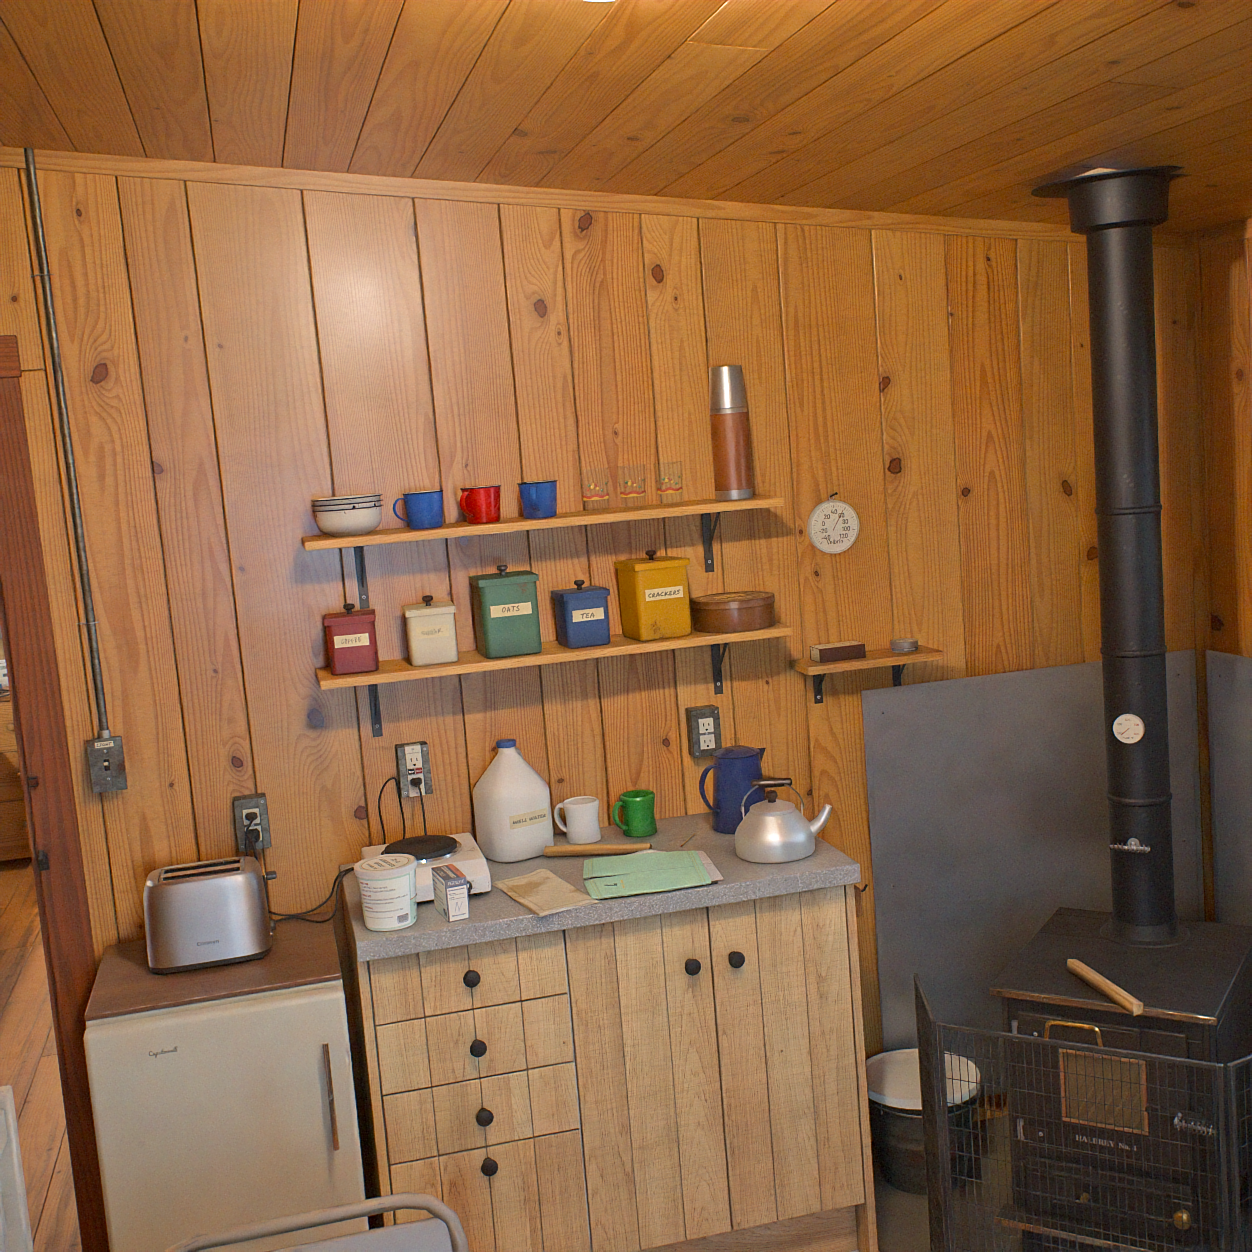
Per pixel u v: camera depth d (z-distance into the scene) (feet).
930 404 11.811
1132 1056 8.973
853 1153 10.425
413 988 9.546
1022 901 12.351
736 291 11.336
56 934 10.584
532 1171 9.870
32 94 8.525
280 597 10.765
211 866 10.150
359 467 10.802
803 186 10.567
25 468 10.210
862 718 11.957
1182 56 7.153
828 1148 10.374
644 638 10.828
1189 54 7.118
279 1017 9.283
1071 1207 9.994
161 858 10.759
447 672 10.417
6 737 22.920
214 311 10.452
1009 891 12.303
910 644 11.638
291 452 10.677
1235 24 6.658
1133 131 8.691
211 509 10.586
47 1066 15.389
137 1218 9.206
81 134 9.541
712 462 11.433
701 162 9.830
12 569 10.259
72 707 10.505
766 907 10.073
